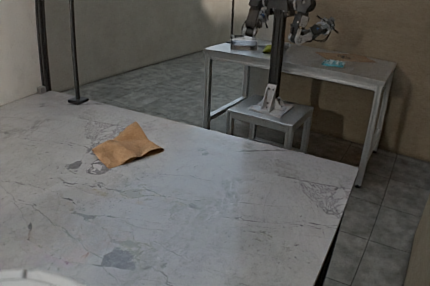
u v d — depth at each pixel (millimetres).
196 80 4672
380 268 1704
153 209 798
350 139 3122
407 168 2683
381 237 1932
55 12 3748
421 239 1545
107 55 4588
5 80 1359
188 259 659
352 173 968
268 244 703
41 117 1262
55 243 673
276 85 2320
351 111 3037
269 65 2483
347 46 2875
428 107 2662
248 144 1117
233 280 614
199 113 3607
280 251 685
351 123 3071
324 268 1122
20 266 603
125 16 4665
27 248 650
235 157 1036
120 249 674
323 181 928
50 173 914
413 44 2576
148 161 998
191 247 690
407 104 2753
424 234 1500
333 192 880
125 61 4894
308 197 859
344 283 1623
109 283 592
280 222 769
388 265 1720
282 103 2399
